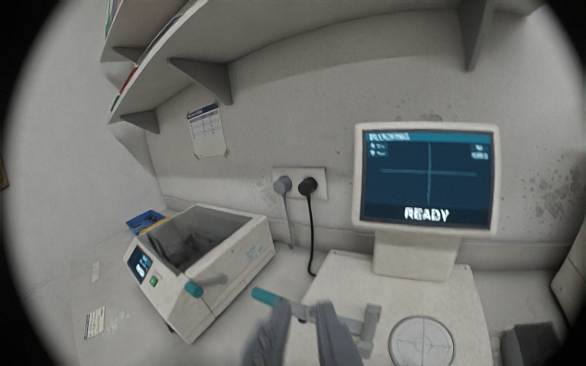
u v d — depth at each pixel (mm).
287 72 382
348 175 409
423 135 205
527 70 159
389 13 245
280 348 60
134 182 823
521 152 215
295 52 355
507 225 264
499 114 220
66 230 475
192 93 547
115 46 458
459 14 181
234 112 491
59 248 430
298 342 204
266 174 517
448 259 224
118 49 478
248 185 567
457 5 173
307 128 412
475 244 300
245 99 459
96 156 619
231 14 216
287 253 515
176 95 594
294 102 403
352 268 327
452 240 214
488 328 186
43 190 377
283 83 396
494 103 218
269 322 78
